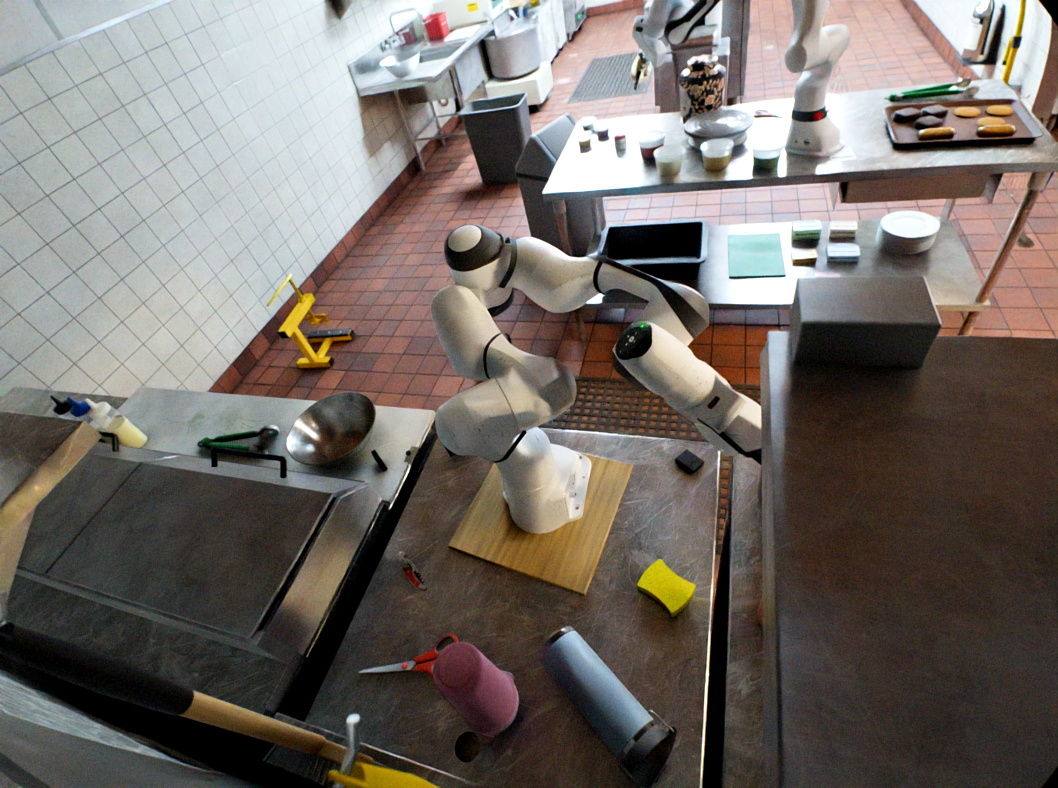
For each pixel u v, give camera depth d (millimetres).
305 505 1070
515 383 874
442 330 986
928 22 4714
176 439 1596
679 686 865
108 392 2598
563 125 2934
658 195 3781
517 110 3980
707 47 3481
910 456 463
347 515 1104
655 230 2793
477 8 4926
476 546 1117
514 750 855
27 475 586
